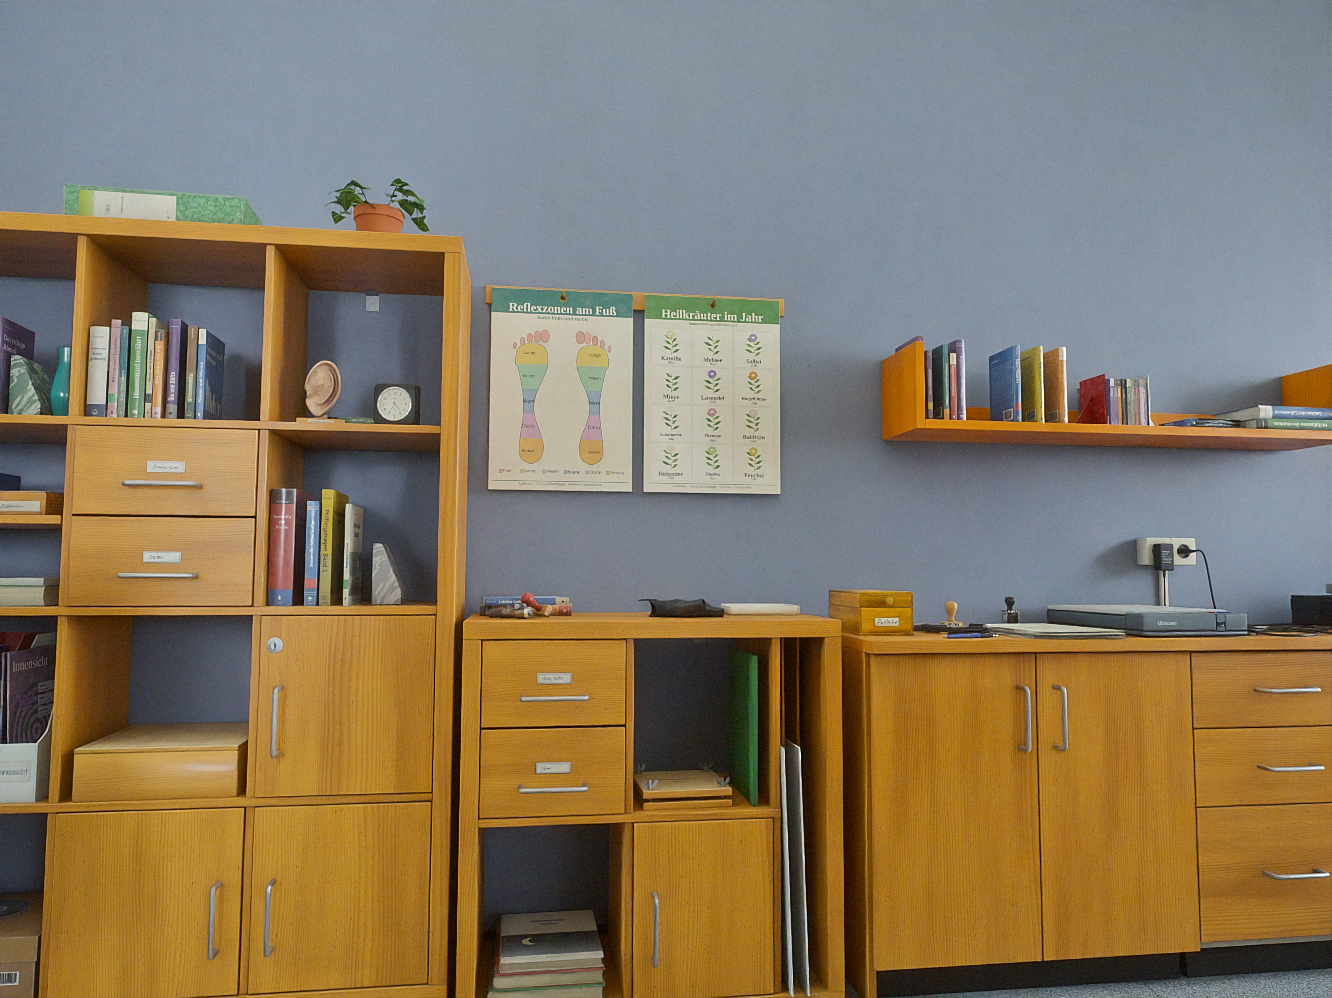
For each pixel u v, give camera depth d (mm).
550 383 2313
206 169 2248
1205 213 2641
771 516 2392
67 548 1831
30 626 2119
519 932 2035
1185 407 2588
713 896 1918
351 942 1848
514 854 2239
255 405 2226
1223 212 2650
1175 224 2625
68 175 2201
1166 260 2612
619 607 2318
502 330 2305
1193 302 2615
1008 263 2541
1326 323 2673
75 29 2227
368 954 1851
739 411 2378
